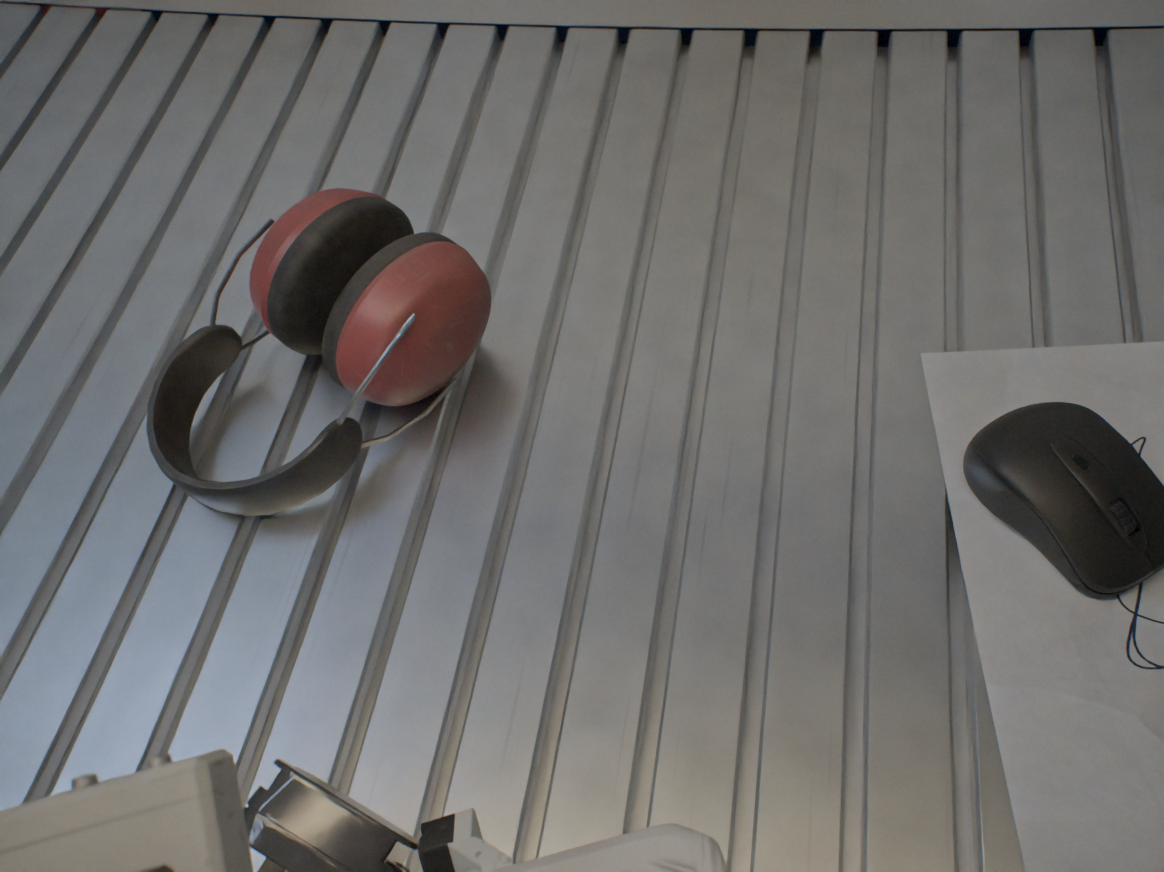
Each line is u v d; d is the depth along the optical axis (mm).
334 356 551
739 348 598
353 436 552
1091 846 440
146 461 592
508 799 471
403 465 575
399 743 489
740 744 476
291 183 709
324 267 569
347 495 582
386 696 502
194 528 565
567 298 632
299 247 562
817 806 457
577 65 750
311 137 733
